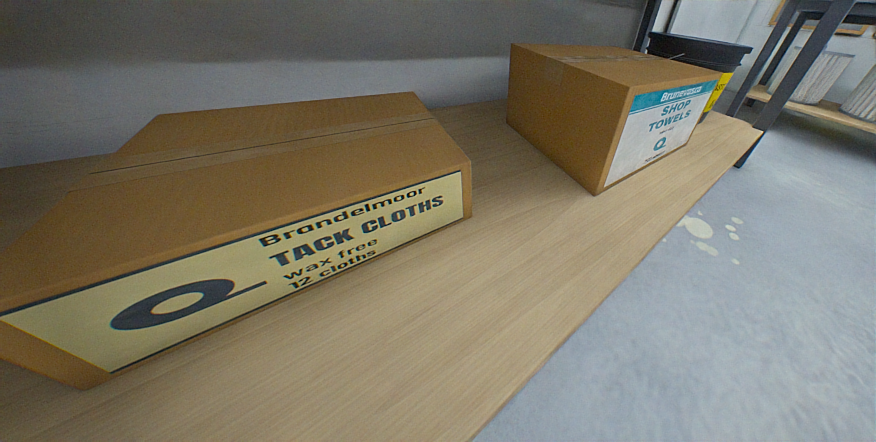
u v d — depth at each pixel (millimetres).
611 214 340
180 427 141
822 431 279
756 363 329
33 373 151
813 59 627
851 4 563
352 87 475
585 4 759
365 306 205
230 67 366
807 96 1145
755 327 370
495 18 595
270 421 147
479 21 573
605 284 249
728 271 452
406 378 170
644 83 305
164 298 150
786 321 385
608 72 336
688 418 274
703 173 471
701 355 329
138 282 139
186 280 153
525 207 330
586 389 284
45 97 288
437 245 263
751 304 402
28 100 282
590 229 311
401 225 239
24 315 119
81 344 136
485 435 244
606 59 436
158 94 337
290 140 249
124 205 163
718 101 1586
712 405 286
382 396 161
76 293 127
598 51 522
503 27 619
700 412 280
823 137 1218
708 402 288
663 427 265
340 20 420
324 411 153
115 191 172
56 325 127
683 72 423
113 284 134
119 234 146
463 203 281
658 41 634
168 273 146
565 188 376
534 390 278
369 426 150
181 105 354
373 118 312
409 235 251
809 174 842
